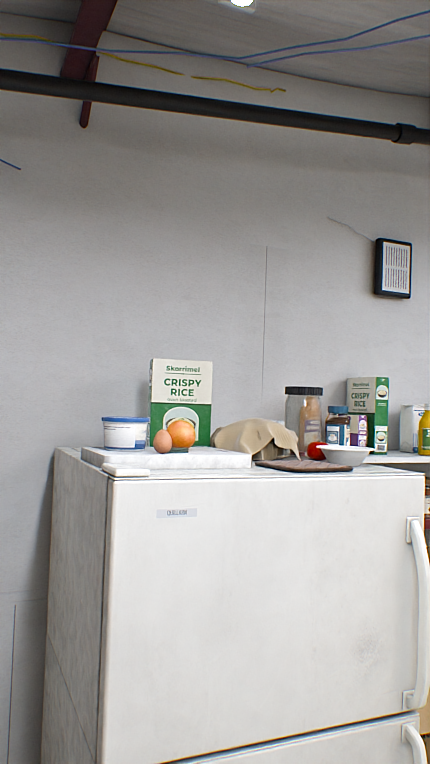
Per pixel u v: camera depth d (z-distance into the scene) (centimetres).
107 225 195.7
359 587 133.3
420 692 133.3
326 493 130.4
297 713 126.5
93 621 121.9
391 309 240.8
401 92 243.1
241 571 122.0
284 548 126.0
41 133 188.0
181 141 206.6
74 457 151.6
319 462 148.4
